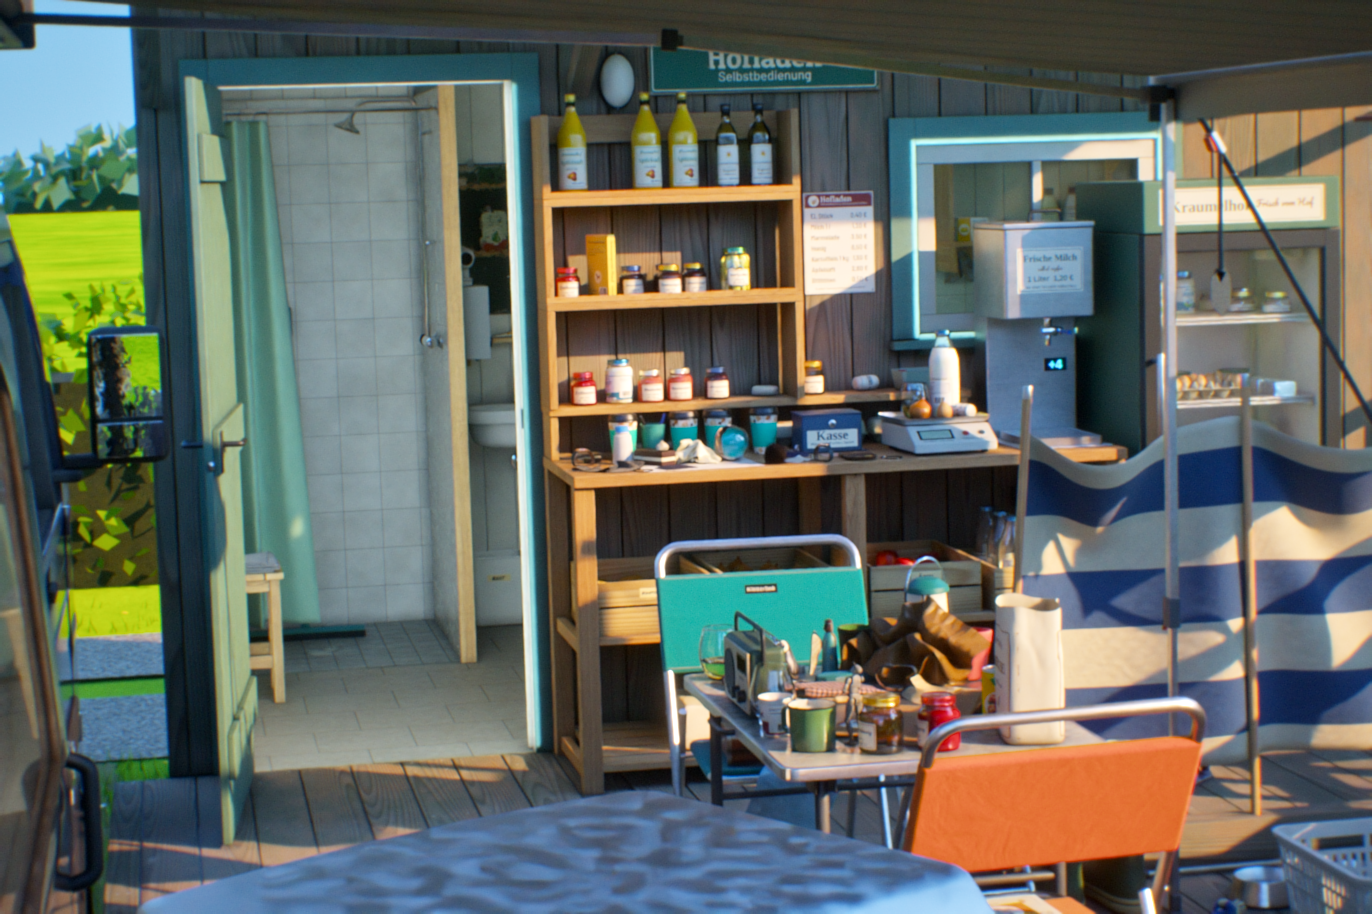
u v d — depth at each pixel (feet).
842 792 23.710
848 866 9.213
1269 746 21.115
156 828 23.141
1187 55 16.591
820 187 25.759
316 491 33.245
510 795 23.978
